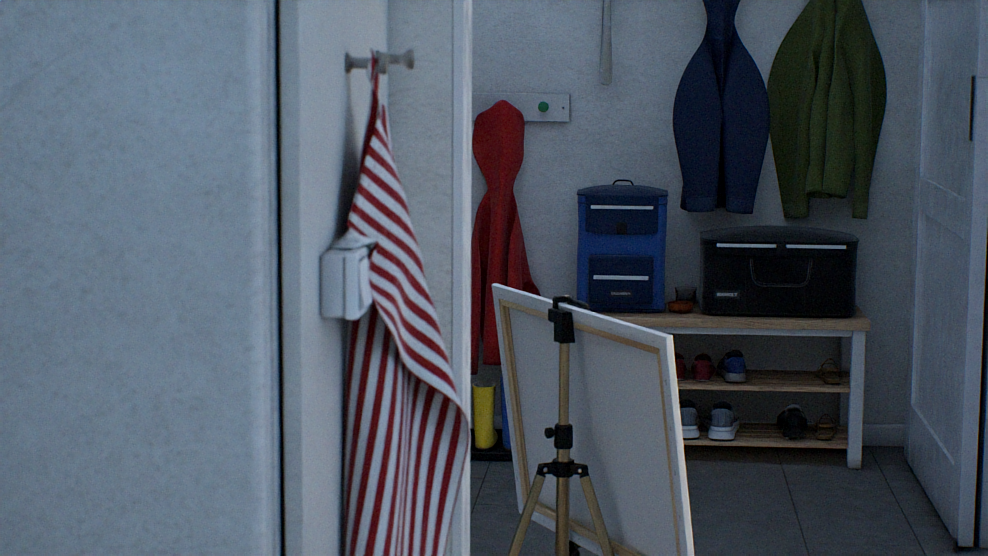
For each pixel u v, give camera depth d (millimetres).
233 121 1619
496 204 5750
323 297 1803
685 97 5612
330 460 1884
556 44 5781
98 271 1649
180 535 1677
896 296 5802
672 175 5808
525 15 5776
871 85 5690
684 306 5596
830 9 5599
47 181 1641
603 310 5624
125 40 1617
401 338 1940
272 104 1682
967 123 4711
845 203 5775
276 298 1711
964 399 4629
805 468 5558
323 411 1838
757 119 5616
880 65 5699
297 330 1715
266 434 1675
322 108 1802
